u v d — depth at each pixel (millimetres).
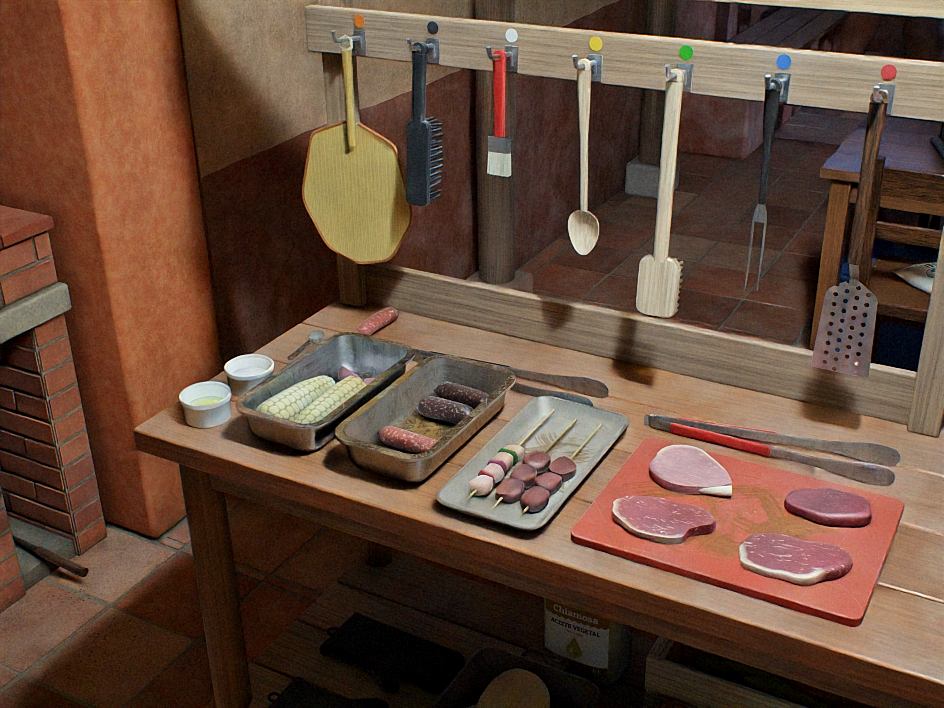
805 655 1430
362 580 2528
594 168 5286
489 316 2197
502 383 1931
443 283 2218
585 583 1557
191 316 3032
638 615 1610
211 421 1894
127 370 2871
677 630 1587
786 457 1775
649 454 1783
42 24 2516
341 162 2106
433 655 2269
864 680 1402
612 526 1614
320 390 1924
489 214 4113
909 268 3439
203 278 3043
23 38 2562
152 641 2747
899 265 3579
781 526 1609
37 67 2578
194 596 2896
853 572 1515
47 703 2568
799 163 5996
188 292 3002
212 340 3129
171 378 3014
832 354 1793
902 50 8226
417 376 1935
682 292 4539
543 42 1866
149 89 2730
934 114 1623
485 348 2149
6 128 2711
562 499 1658
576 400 1918
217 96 2945
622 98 5412
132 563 3021
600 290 4565
